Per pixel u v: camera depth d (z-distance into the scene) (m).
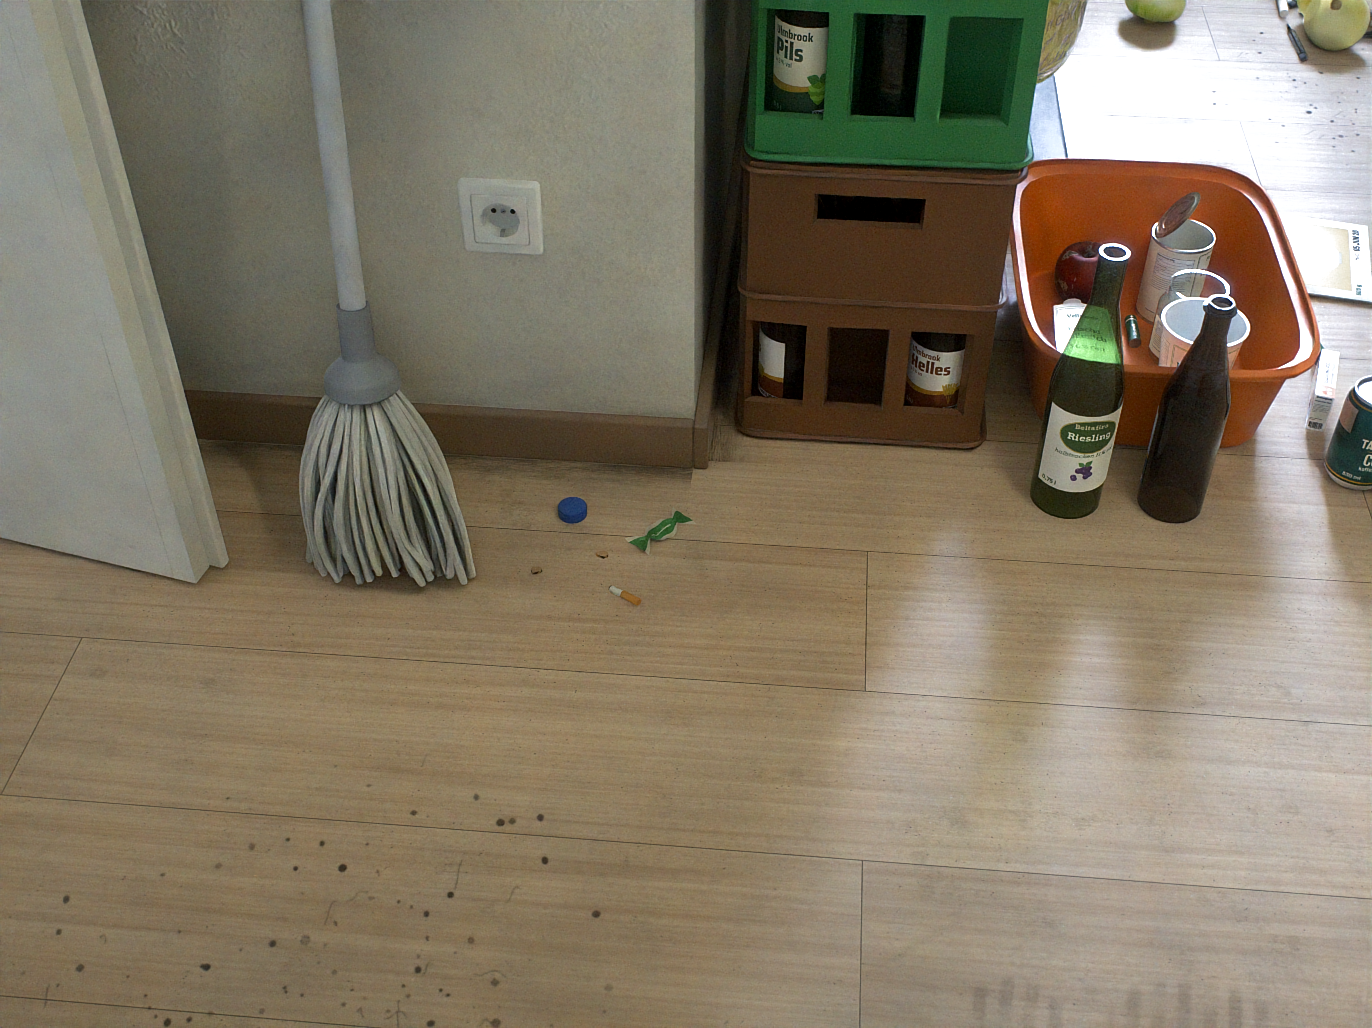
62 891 1.347
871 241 1.608
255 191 1.587
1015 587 1.616
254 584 1.621
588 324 1.657
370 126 1.526
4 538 1.672
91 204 1.326
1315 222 2.116
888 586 1.618
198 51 1.491
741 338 1.724
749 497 1.719
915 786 1.429
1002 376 1.878
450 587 1.617
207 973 1.289
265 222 1.610
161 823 1.400
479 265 1.620
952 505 1.709
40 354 1.457
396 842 1.384
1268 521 1.689
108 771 1.443
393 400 1.483
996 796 1.420
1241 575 1.629
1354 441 1.683
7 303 1.426
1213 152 2.267
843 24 1.461
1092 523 1.688
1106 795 1.421
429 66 1.479
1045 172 1.973
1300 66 2.463
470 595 1.609
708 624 1.578
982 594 1.609
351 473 1.497
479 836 1.389
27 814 1.407
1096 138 2.297
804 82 1.525
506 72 1.476
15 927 1.321
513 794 1.423
